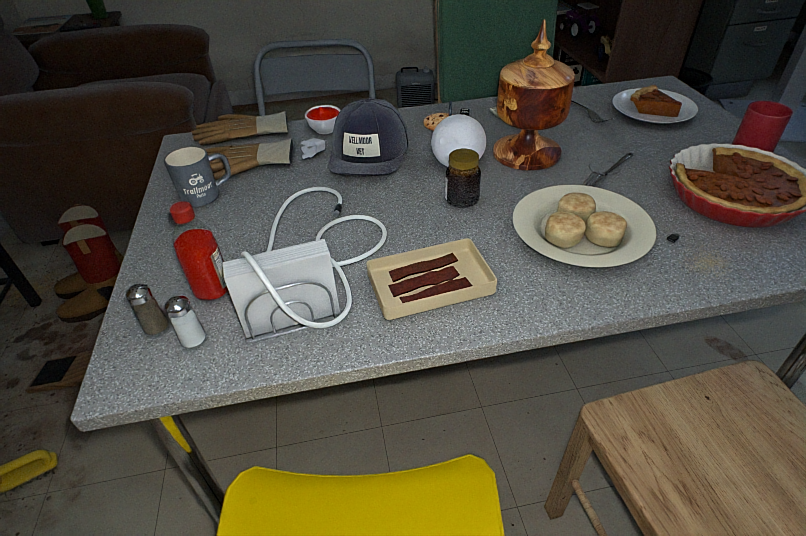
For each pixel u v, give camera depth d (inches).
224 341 30.90
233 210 41.12
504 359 66.19
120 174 79.14
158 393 28.27
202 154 41.35
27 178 76.80
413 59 128.21
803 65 101.76
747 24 106.96
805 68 102.04
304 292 30.03
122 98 72.05
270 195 42.57
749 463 36.33
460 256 35.65
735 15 105.14
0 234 88.83
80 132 73.51
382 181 43.62
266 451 57.74
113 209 82.69
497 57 69.41
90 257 68.40
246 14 114.54
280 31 118.12
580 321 31.15
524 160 44.06
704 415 39.22
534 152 44.24
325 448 57.77
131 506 53.69
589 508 43.91
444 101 70.81
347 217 39.45
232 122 51.09
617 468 36.38
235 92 124.74
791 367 44.29
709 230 37.25
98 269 69.85
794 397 40.16
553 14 68.65
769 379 41.45
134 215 84.09
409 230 38.43
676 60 87.02
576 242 35.78
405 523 34.01
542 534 50.27
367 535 33.66
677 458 36.75
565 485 46.13
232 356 30.02
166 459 57.45
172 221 40.27
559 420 59.42
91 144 75.35
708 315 32.40
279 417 60.93
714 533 32.99
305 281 29.26
